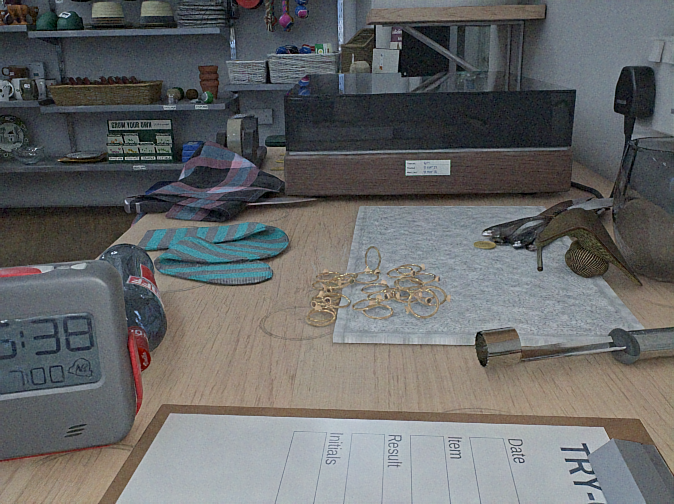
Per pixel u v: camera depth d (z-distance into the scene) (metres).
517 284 0.484
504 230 0.581
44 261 3.076
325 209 0.720
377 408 0.337
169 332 0.429
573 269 0.488
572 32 0.963
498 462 0.287
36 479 0.288
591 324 0.416
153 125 3.637
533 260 0.533
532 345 0.398
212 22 3.392
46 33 3.410
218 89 3.836
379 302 0.442
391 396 0.348
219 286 0.505
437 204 0.730
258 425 0.318
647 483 0.258
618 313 0.431
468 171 0.731
